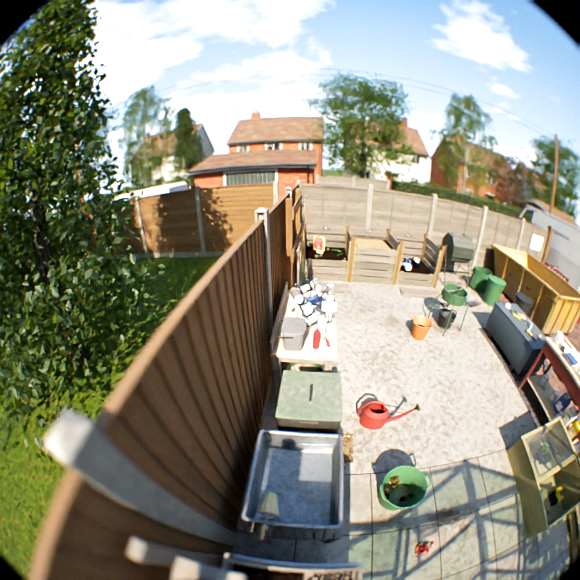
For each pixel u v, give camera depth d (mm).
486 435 1849
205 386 960
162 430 614
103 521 266
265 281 2170
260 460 1312
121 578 201
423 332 3230
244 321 1524
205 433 925
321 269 4901
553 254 4646
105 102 1782
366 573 948
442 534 1095
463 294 3329
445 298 3308
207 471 898
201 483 826
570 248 3810
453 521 1169
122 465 374
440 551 955
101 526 258
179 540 539
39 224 1912
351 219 5402
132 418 477
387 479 1613
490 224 4838
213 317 1022
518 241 4823
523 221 4500
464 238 4492
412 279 5104
